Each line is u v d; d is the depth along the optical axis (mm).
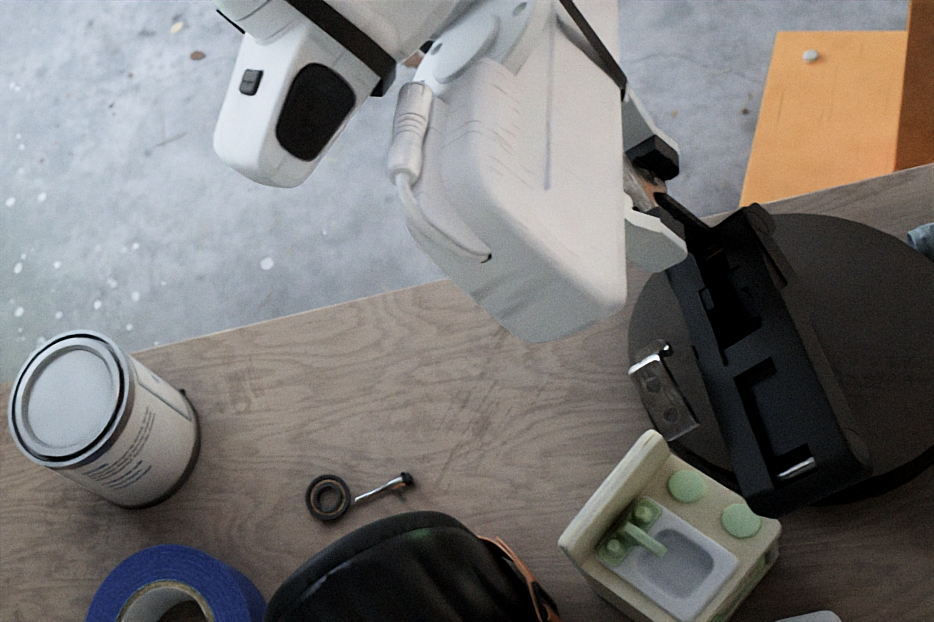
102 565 868
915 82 1243
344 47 357
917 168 680
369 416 802
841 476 346
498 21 391
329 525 781
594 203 361
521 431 738
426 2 351
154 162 2233
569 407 728
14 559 916
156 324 2045
